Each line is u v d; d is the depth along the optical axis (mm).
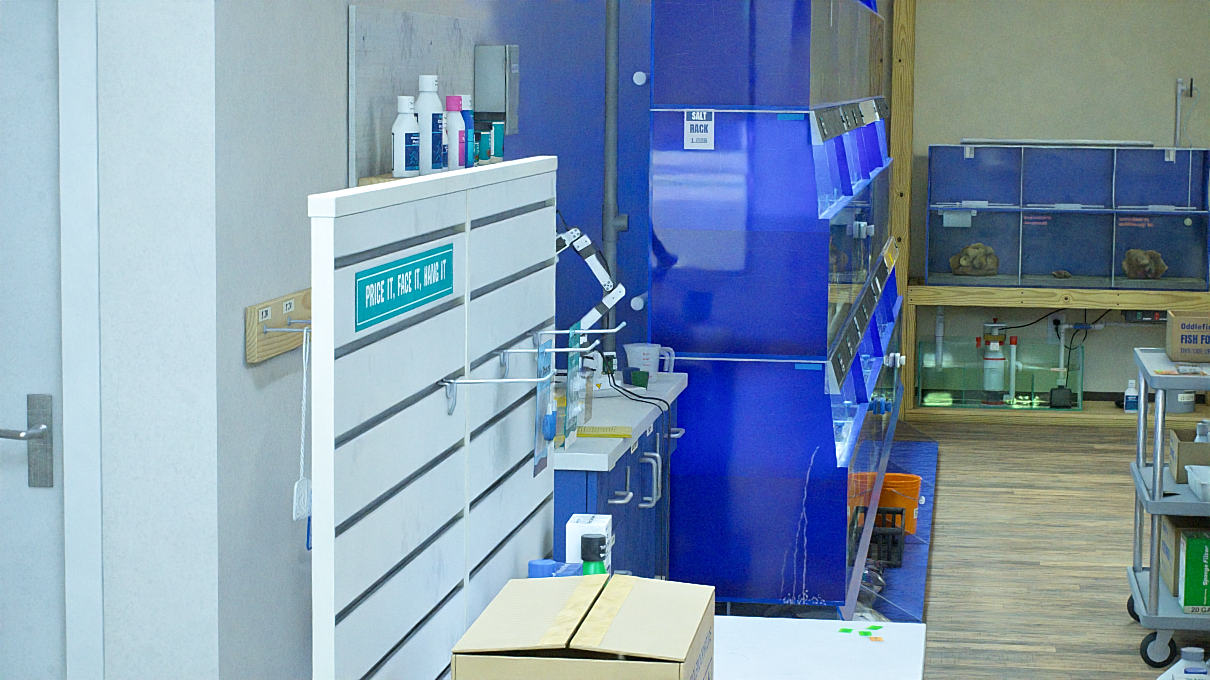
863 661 3026
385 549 2339
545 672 2152
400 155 4728
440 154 4837
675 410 5940
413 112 4745
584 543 3153
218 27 3877
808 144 5961
